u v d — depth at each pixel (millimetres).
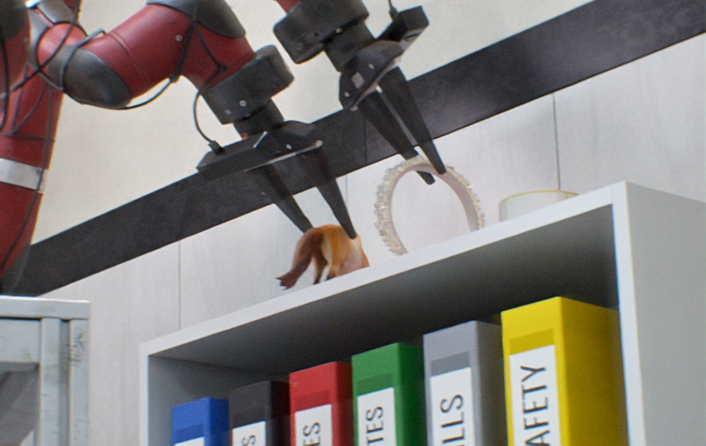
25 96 2533
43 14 2256
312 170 2254
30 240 2564
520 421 1829
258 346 2289
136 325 2978
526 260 1954
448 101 2501
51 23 2243
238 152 2212
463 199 2173
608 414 1835
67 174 3222
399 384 1973
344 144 2654
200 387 2358
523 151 2378
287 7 2151
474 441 1874
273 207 2757
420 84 2550
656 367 1725
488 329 1914
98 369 3041
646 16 2254
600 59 2301
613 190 1771
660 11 2238
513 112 2403
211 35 2206
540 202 2122
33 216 2557
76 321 1538
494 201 2402
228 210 2840
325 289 2073
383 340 2280
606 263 1976
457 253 1921
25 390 1622
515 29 2429
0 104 1854
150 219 2998
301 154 2248
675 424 1724
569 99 2331
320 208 2672
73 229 3173
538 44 2388
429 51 2551
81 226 3155
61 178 3235
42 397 1511
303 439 2077
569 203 1812
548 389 1809
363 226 2592
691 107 2177
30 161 2536
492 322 2211
